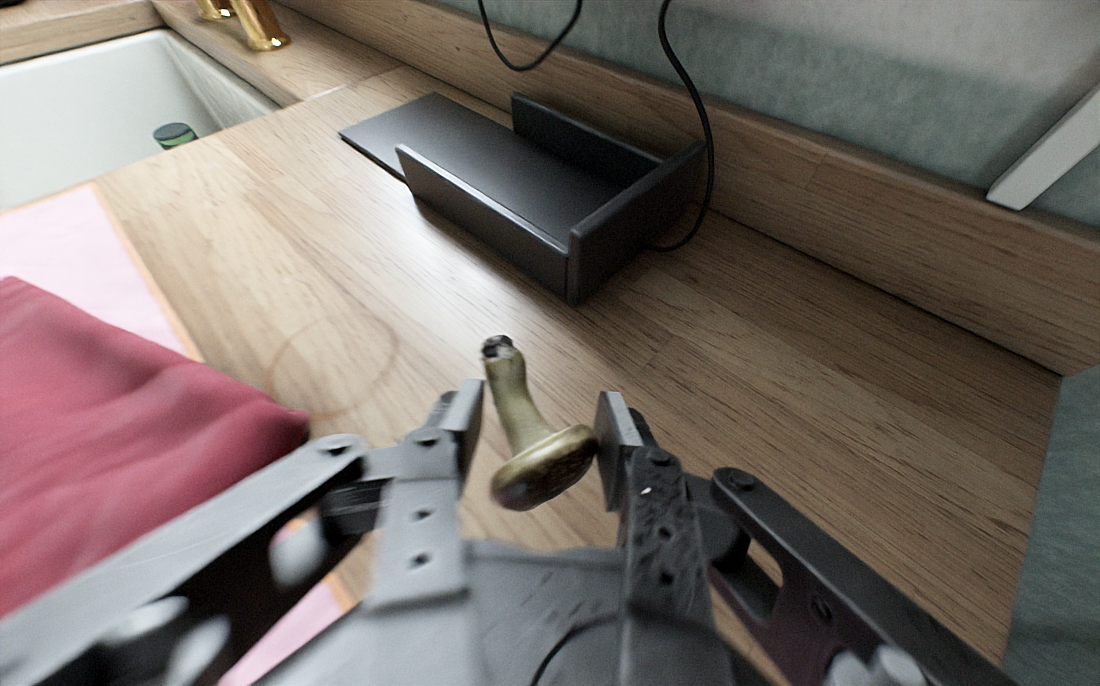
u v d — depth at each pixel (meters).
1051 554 0.304
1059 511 0.280
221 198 0.321
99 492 0.170
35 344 0.222
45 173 0.662
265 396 0.188
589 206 0.301
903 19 0.190
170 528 0.060
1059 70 0.169
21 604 0.148
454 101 0.406
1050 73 0.171
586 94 0.322
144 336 0.238
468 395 0.118
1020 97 0.180
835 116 0.232
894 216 0.226
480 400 0.124
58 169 0.670
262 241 0.290
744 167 0.268
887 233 0.233
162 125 0.685
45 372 0.212
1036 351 0.218
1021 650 0.385
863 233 0.242
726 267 0.270
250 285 0.264
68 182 0.686
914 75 0.199
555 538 0.173
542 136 0.344
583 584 0.060
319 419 0.207
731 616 0.156
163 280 0.267
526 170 0.331
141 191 0.327
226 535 0.060
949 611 0.157
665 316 0.245
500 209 0.246
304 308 0.251
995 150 0.196
